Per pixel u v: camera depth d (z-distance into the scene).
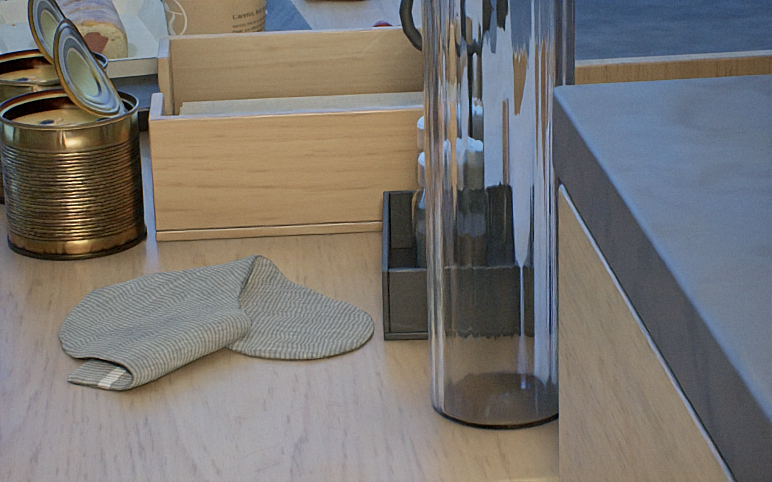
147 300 1.082
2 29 1.654
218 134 1.176
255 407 0.975
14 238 1.182
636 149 0.650
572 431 0.731
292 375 1.009
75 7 1.551
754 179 0.619
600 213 0.647
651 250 0.577
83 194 1.159
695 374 0.533
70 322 1.072
